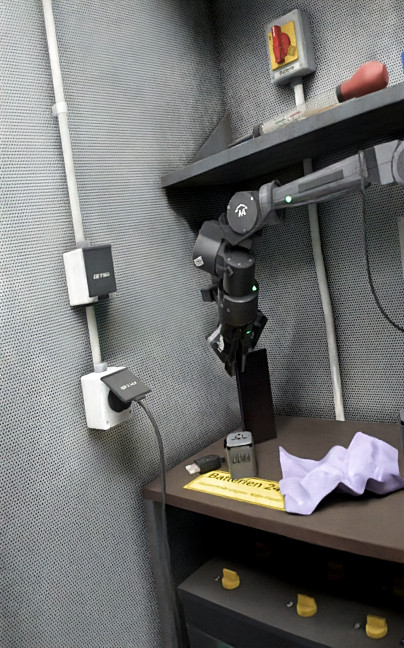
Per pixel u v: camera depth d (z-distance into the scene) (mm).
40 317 879
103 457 958
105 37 1009
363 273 1071
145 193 1064
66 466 901
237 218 872
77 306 933
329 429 1091
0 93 847
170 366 1091
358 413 1121
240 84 1221
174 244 1117
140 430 1024
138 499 1012
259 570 1002
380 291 1050
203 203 1190
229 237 897
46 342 885
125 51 1043
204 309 1176
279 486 845
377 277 1051
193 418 1133
